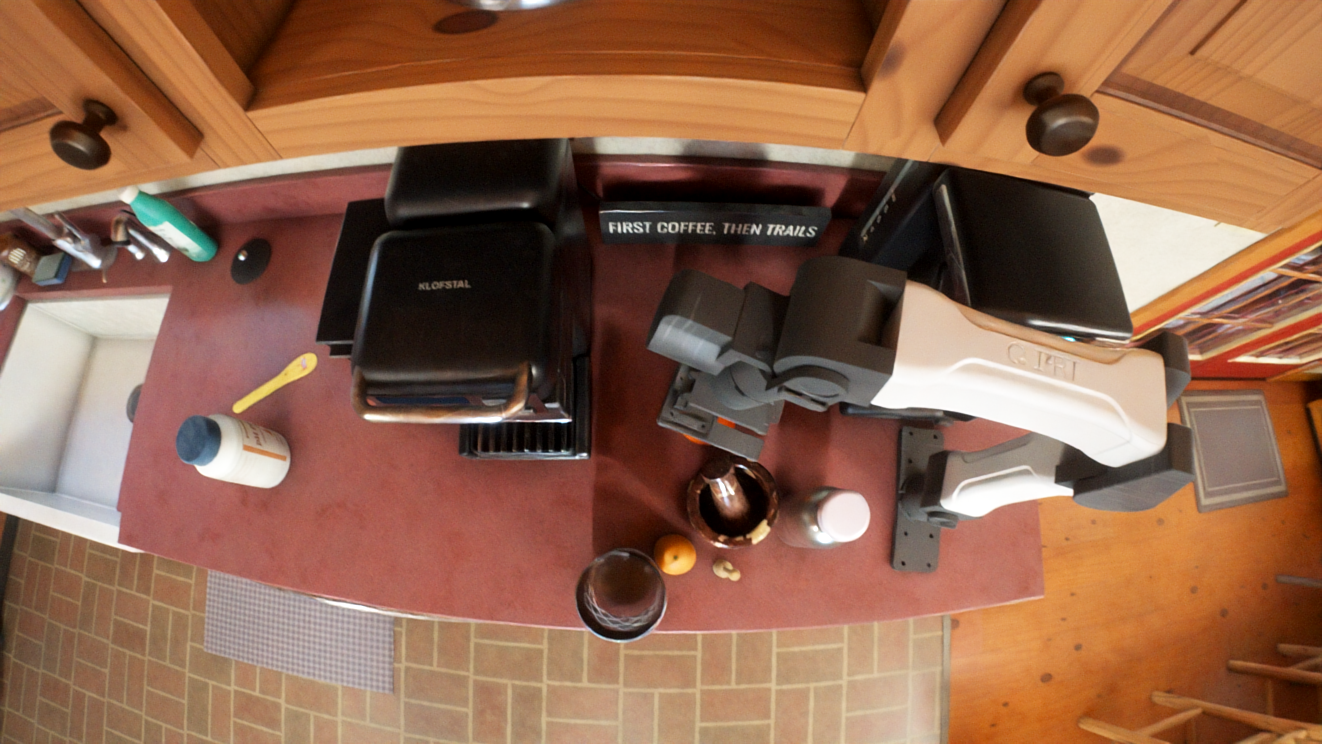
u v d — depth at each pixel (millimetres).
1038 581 595
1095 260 379
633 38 231
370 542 615
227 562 592
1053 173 253
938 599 594
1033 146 179
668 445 667
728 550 622
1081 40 149
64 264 753
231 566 591
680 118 247
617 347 712
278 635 1328
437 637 1366
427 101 231
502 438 627
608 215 695
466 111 240
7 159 190
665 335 334
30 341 791
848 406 649
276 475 617
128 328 934
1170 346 222
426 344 365
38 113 170
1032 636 1346
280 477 629
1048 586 1401
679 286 323
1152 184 219
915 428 665
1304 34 111
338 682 1291
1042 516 1486
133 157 213
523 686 1325
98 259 759
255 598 1364
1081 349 238
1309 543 1373
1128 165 209
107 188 260
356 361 363
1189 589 1355
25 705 1120
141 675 1229
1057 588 1397
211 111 215
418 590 597
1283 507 1440
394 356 361
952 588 598
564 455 634
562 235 456
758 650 1369
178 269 760
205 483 630
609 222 712
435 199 410
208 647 1289
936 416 648
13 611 1243
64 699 1153
